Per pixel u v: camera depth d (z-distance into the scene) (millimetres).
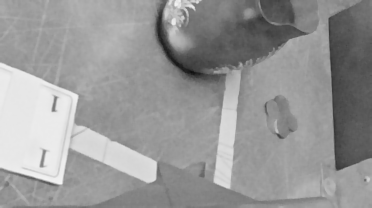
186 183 117
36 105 383
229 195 108
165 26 503
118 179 417
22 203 352
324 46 786
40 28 417
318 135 674
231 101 564
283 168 589
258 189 542
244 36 474
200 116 519
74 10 450
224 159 520
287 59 689
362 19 789
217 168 507
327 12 842
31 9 417
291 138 625
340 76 752
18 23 403
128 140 440
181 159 477
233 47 480
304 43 742
